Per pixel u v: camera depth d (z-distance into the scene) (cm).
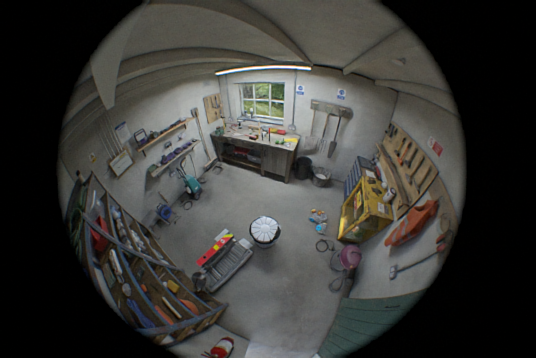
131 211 134.0
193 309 54.0
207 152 288.3
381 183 138.4
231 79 231.8
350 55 58.2
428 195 41.2
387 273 53.7
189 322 27.9
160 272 84.6
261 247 172.4
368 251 115.3
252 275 137.7
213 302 92.6
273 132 261.4
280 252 164.7
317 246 165.4
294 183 272.8
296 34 45.2
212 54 68.6
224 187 269.5
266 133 260.5
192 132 237.7
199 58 61.5
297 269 141.0
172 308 37.1
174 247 158.8
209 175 299.6
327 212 211.7
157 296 41.5
